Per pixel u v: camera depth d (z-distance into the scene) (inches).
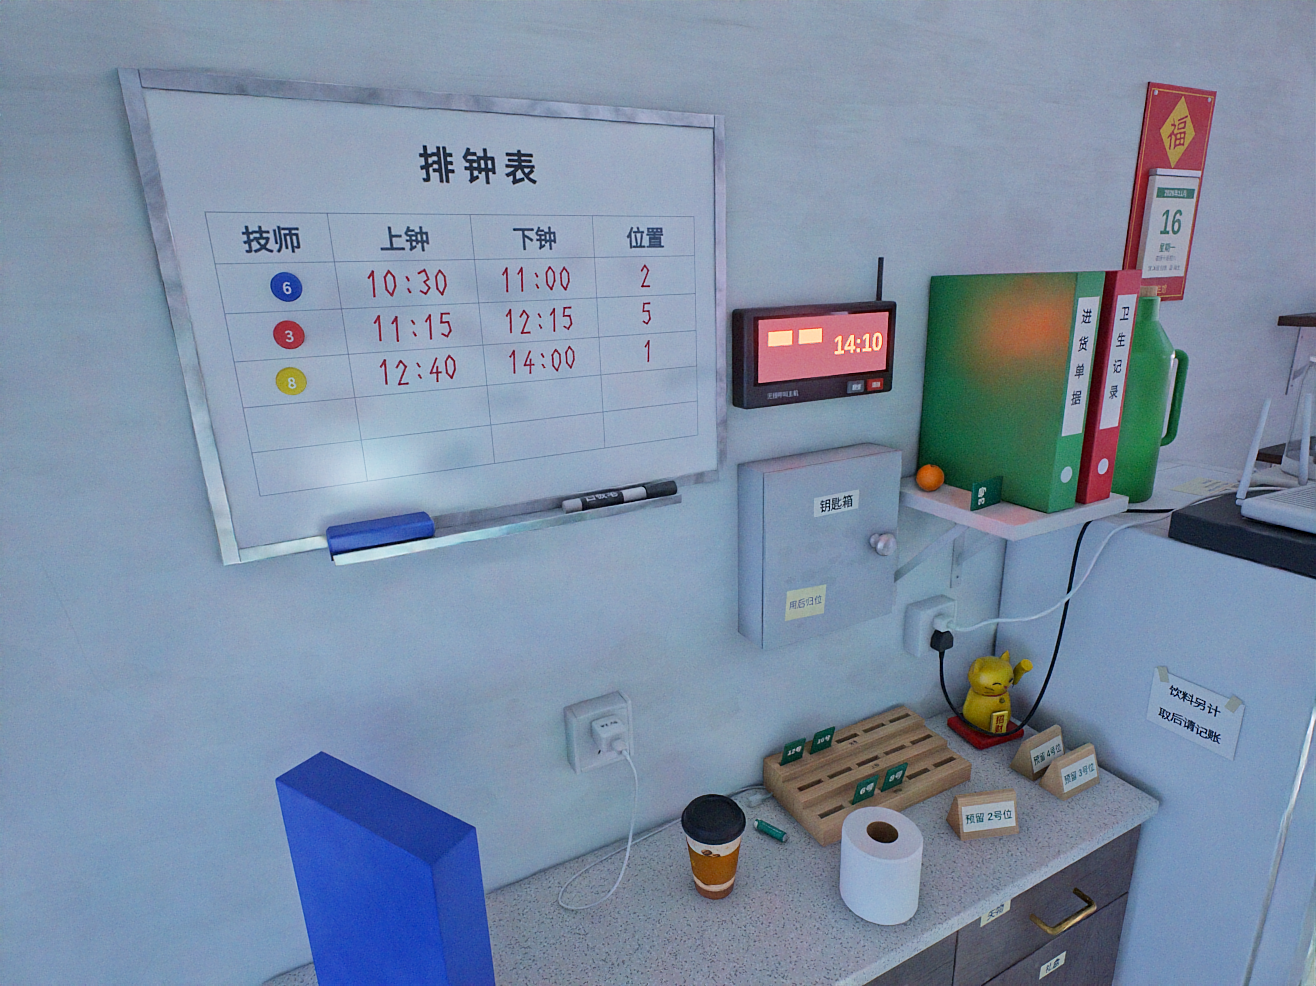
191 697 30.13
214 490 28.23
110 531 27.48
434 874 24.93
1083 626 47.77
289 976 34.47
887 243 41.17
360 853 27.17
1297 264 61.73
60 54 23.78
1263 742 39.42
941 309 42.45
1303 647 37.11
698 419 37.64
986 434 40.98
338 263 28.45
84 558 27.31
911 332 43.57
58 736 28.28
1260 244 58.45
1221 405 61.46
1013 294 38.12
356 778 29.29
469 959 27.01
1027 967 42.15
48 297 25.07
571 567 36.81
